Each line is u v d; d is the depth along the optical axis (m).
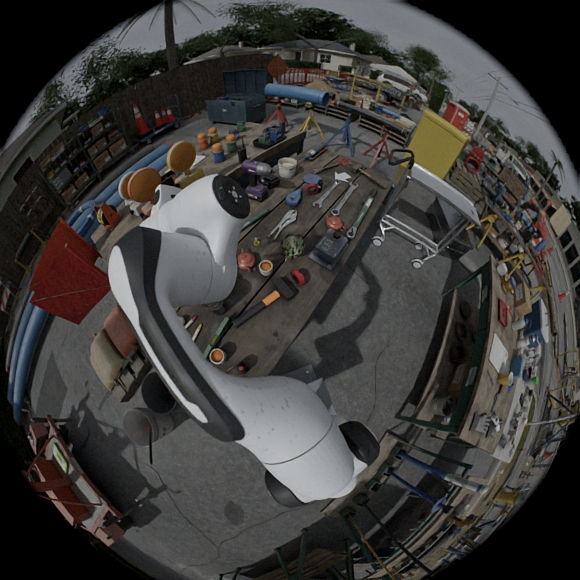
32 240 1.689
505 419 0.553
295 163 1.135
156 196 0.278
